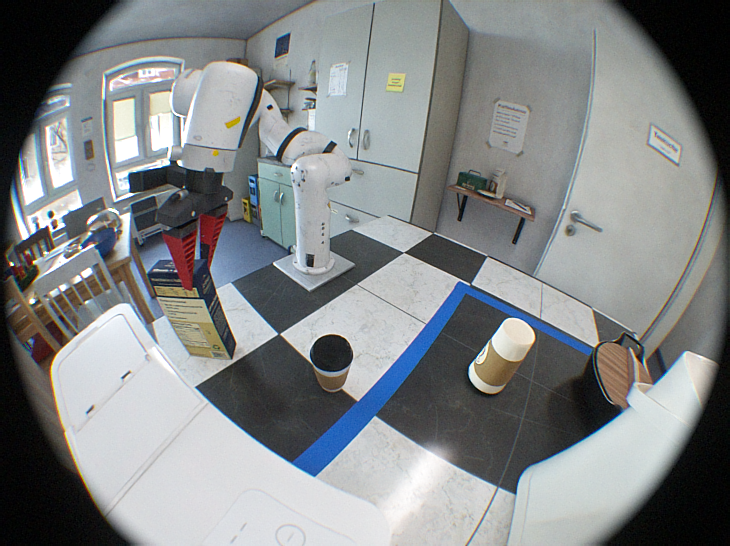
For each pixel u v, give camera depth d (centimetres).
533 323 55.8
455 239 156.4
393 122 103.8
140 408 7.6
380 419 33.8
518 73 84.3
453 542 15.5
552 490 14.4
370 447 29.4
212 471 6.5
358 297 60.0
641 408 8.8
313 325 50.3
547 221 111.1
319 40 146.2
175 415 8.2
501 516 17.7
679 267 42.9
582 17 37.4
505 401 36.3
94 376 7.4
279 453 26.5
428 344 48.7
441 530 17.5
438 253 84.6
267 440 27.9
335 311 54.8
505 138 108.1
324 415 33.4
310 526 5.5
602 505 6.0
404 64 85.2
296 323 50.1
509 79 89.4
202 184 22.5
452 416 34.4
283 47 171.4
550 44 62.2
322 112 127.1
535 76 79.1
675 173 33.5
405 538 16.8
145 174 17.8
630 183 53.3
